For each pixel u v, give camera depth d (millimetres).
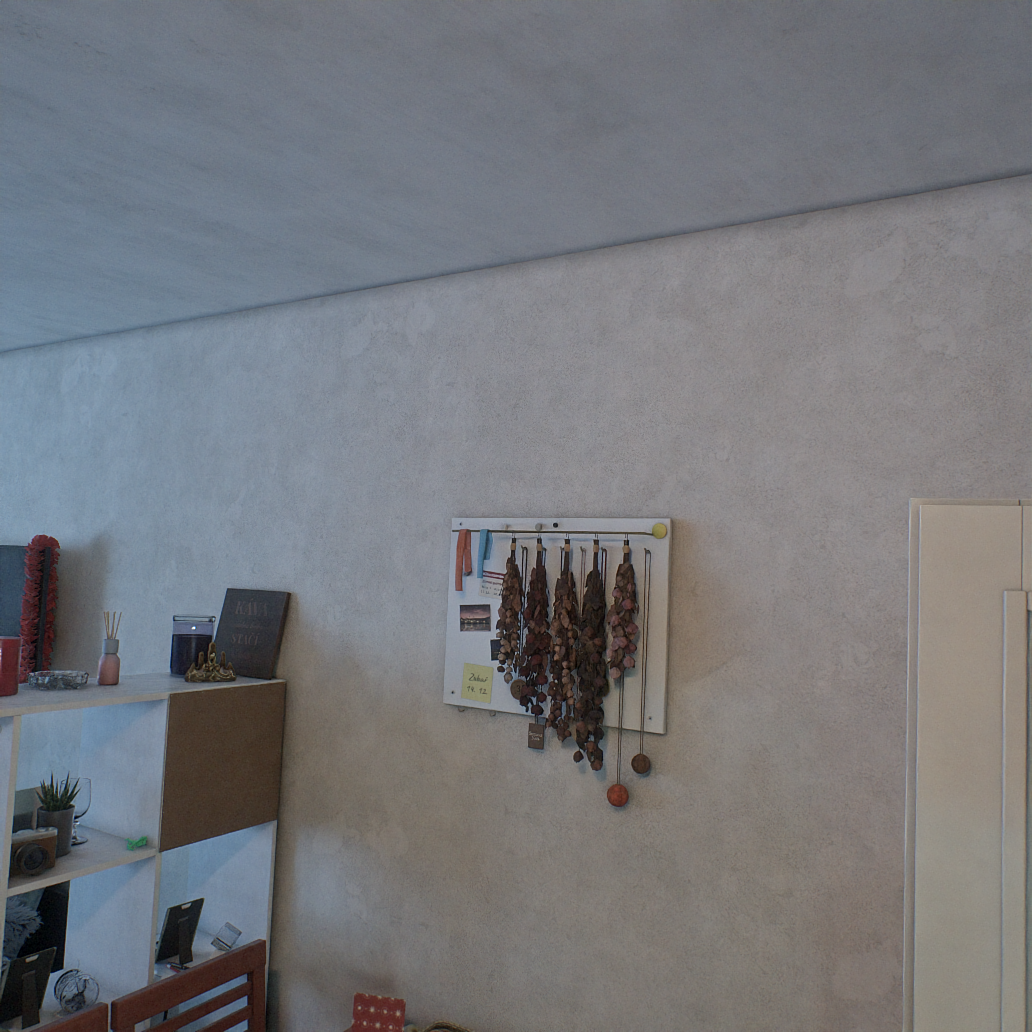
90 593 3006
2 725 1848
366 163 1694
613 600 1969
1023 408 1597
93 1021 1778
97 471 3040
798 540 1787
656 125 1506
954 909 1207
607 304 2057
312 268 2304
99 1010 1791
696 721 1867
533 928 2029
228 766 2296
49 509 3172
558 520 2058
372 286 2430
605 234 1992
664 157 1619
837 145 1547
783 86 1372
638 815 1918
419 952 2187
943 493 1655
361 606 2374
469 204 1862
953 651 1232
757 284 1874
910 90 1368
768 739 1786
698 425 1917
